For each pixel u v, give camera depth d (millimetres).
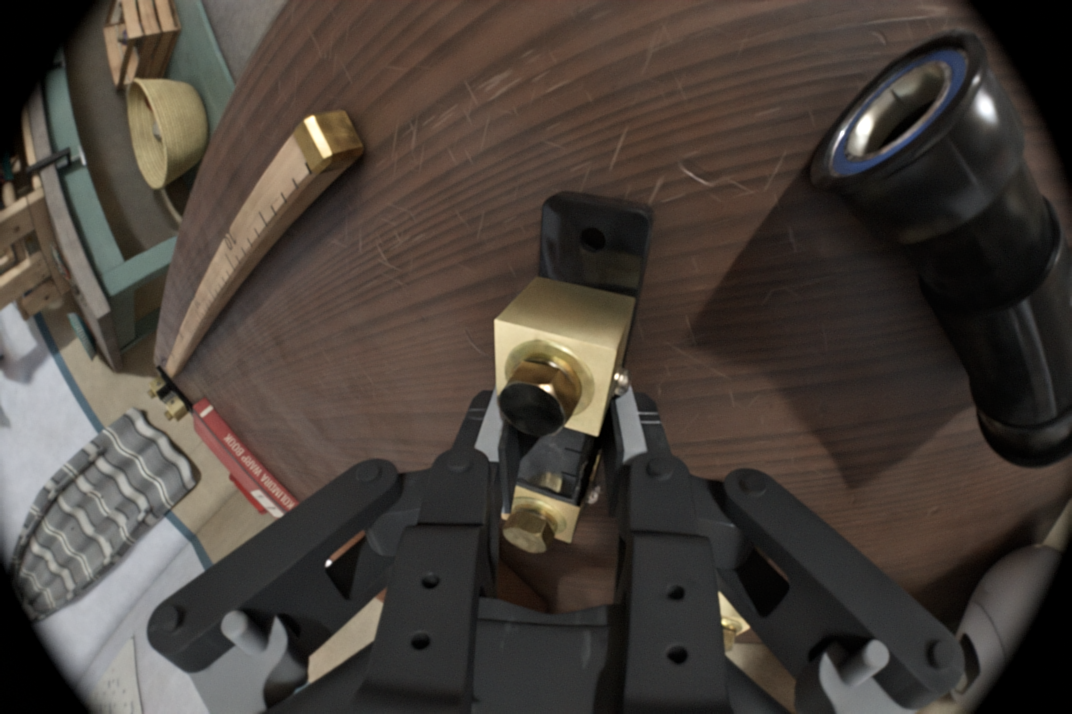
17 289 379
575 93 78
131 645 463
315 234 137
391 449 212
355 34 83
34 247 476
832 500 113
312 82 97
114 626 558
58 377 613
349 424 218
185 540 889
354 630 391
